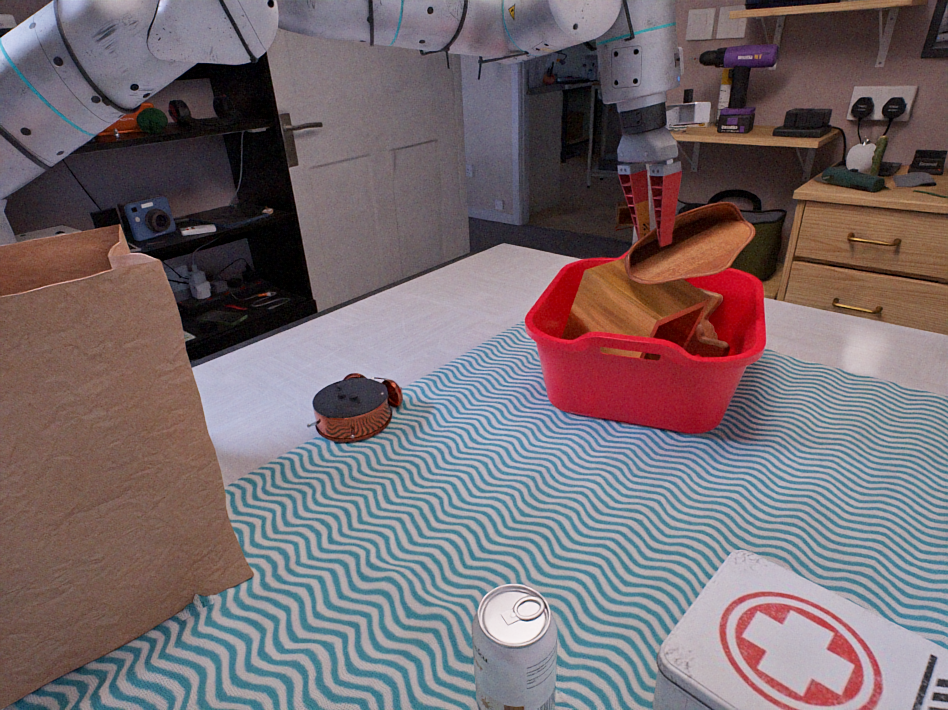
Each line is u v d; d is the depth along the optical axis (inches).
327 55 84.39
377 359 42.55
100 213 71.67
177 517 22.39
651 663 21.20
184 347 20.32
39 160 24.17
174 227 75.72
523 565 25.32
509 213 177.68
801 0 63.02
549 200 191.89
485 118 170.22
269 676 21.46
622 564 25.13
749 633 18.96
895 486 28.61
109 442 19.76
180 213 85.17
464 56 166.86
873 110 67.60
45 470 18.97
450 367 40.93
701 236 33.85
